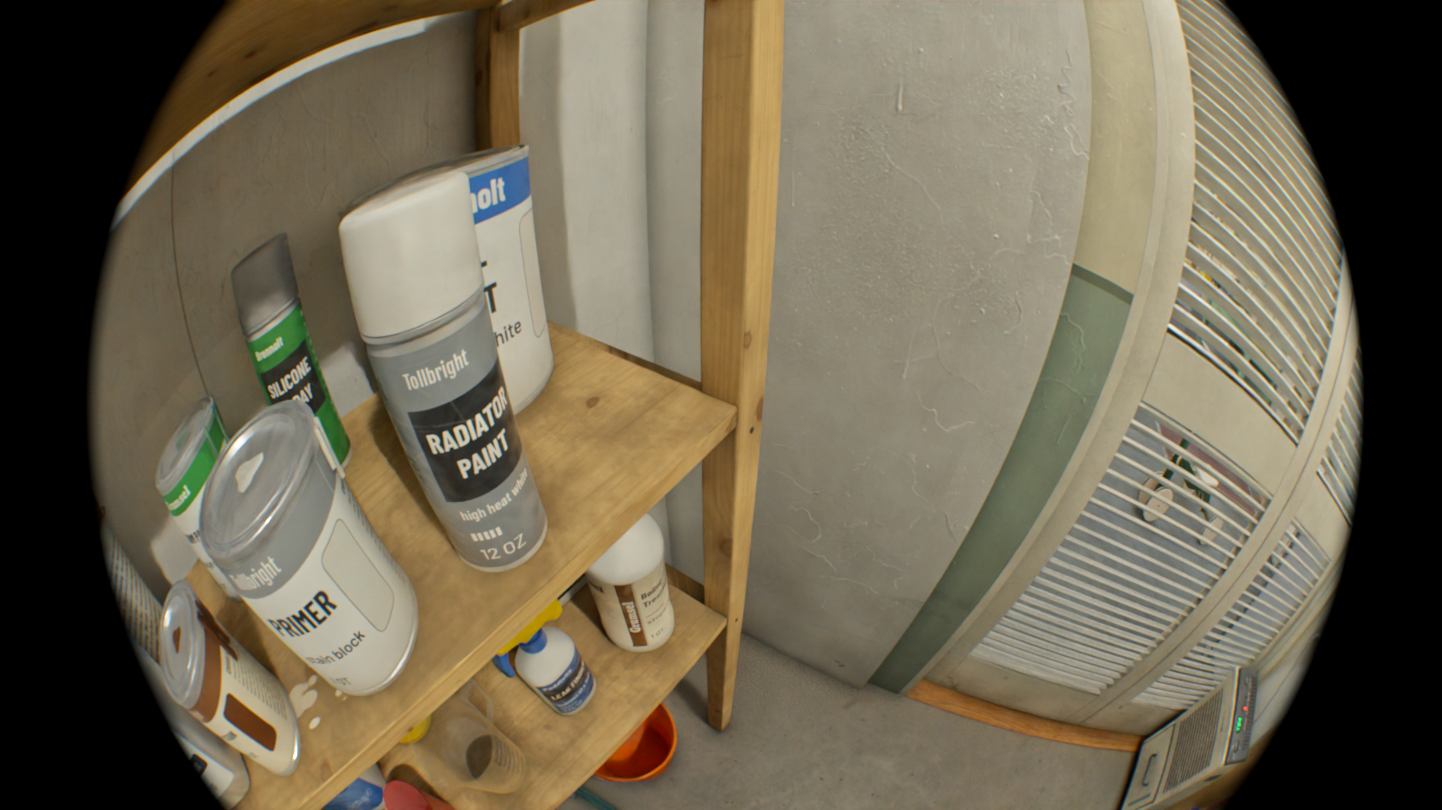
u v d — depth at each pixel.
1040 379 0.488
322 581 0.125
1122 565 1.197
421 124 0.323
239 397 0.229
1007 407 0.506
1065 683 0.735
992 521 0.623
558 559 0.249
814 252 0.564
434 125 0.337
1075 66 0.246
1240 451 0.307
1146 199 0.287
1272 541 0.229
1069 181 0.332
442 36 0.277
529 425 0.340
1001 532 0.621
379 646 0.157
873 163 0.461
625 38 0.479
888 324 0.555
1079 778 0.591
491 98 0.348
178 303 0.118
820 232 0.545
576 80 0.459
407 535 0.247
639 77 0.538
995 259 0.434
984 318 0.475
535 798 0.331
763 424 0.758
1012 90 0.316
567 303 0.615
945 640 0.804
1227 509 1.232
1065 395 0.473
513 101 0.372
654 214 0.670
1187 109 0.185
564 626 0.530
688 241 0.662
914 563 0.716
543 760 0.376
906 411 0.598
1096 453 0.526
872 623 0.856
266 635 0.143
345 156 0.262
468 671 0.193
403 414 0.169
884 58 0.379
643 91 0.558
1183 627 0.453
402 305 0.142
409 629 0.187
